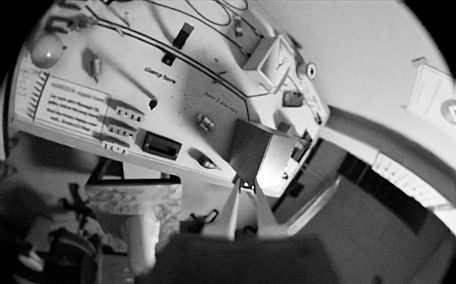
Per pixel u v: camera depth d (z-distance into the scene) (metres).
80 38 0.102
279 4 0.203
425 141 0.182
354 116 0.501
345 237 1.507
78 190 0.856
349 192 1.642
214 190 1.681
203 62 0.269
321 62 0.352
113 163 0.960
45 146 0.521
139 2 0.121
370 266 1.044
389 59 0.134
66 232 0.493
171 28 0.192
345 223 1.568
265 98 0.397
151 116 0.283
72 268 0.776
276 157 0.329
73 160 0.736
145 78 0.232
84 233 0.641
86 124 0.208
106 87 0.197
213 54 0.266
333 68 0.338
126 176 0.788
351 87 0.354
